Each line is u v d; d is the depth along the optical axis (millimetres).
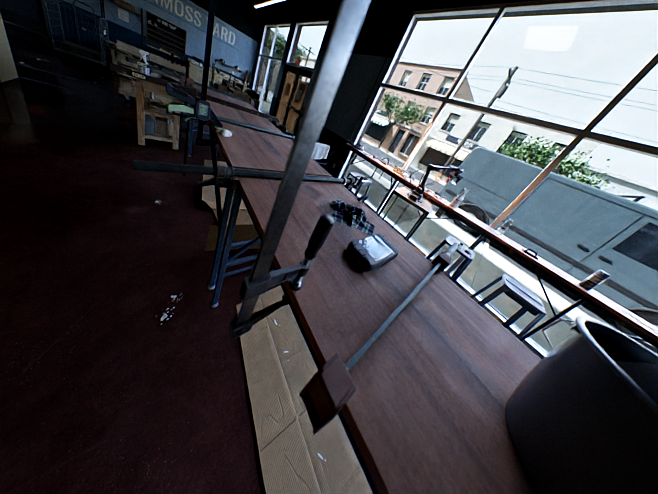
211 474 715
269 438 835
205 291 1249
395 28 3053
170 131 2708
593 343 284
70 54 3954
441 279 737
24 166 1486
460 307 634
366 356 374
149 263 1255
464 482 278
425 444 296
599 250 3701
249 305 361
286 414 918
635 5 1576
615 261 3568
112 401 761
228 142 1057
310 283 468
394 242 842
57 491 588
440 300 622
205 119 1065
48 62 3459
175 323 1047
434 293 641
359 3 170
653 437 216
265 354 1089
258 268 309
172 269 1282
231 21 6835
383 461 263
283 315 1316
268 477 752
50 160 1635
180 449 732
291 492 745
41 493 577
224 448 774
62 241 1161
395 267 678
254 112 2080
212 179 713
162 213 1640
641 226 3380
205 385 898
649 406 219
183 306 1129
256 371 1010
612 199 3604
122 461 668
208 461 735
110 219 1404
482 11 2245
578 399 278
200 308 1156
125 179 1800
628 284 3464
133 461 676
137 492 634
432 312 558
